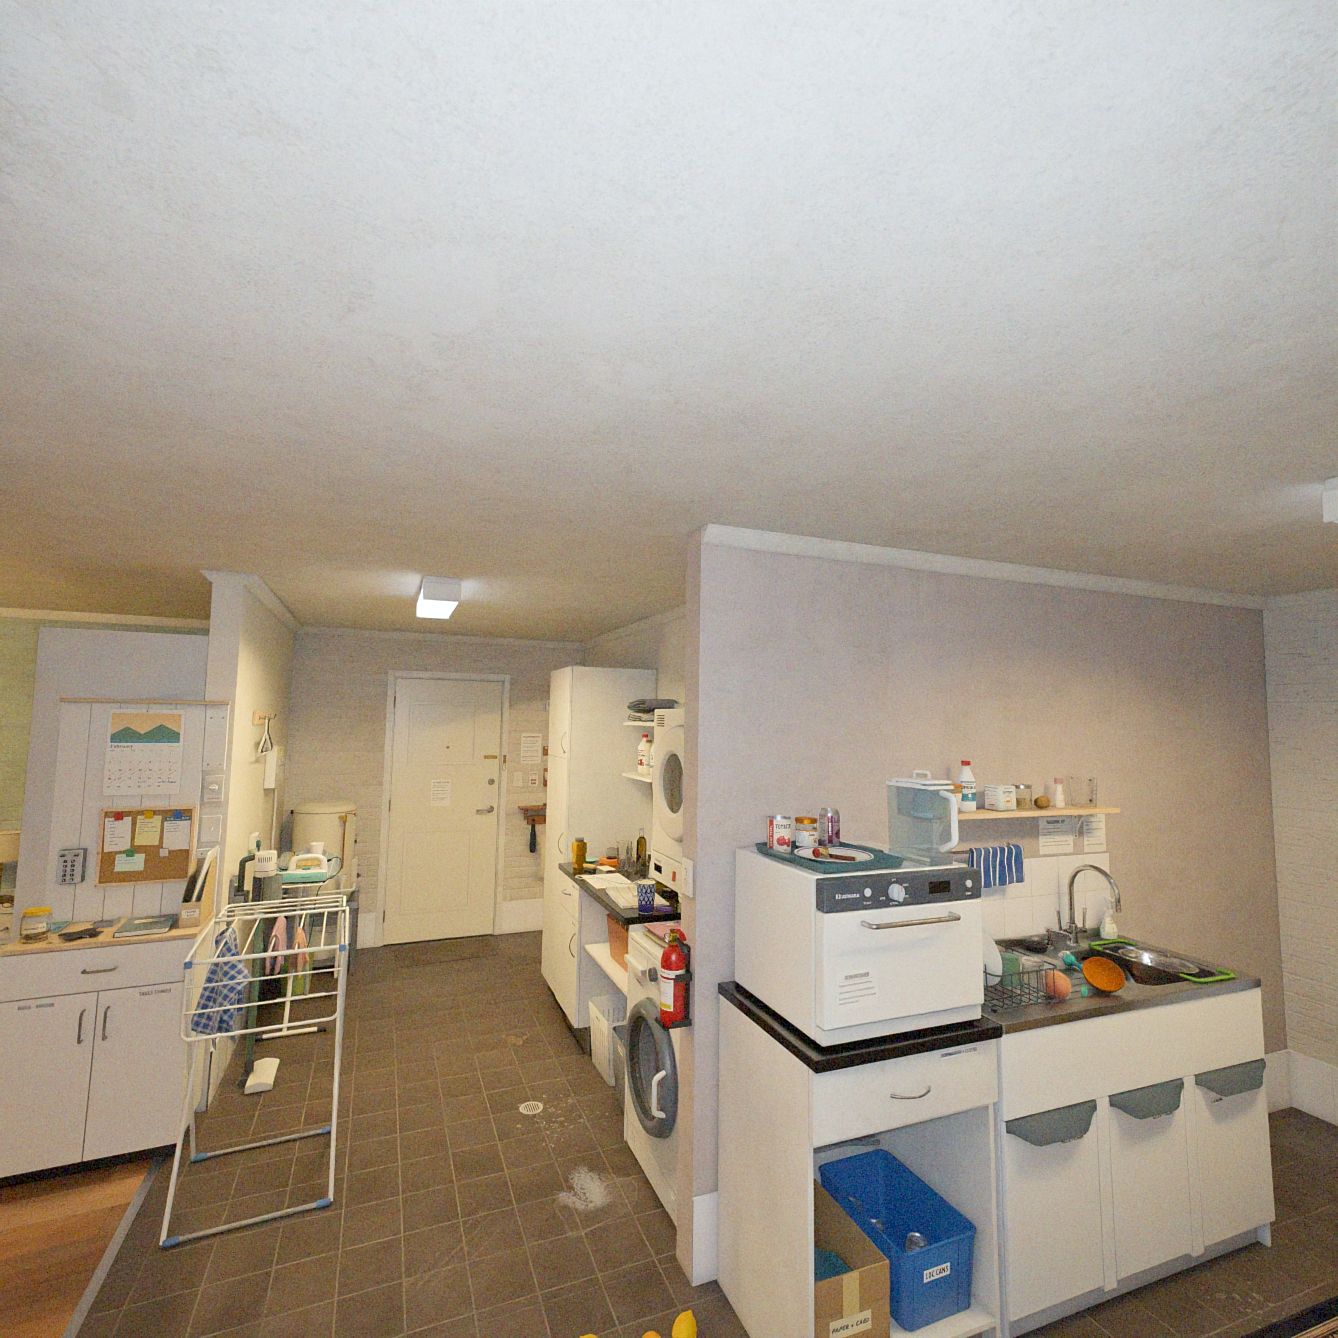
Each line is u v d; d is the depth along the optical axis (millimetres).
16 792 4593
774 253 991
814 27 675
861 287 1064
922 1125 2264
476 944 5391
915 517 2229
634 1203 2559
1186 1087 2319
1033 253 986
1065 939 2869
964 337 1197
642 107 762
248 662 3525
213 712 3202
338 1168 2736
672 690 4191
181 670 3233
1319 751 3302
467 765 5654
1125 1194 2184
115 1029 2736
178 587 3724
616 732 4306
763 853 2196
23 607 4564
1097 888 2970
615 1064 3242
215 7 671
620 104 759
